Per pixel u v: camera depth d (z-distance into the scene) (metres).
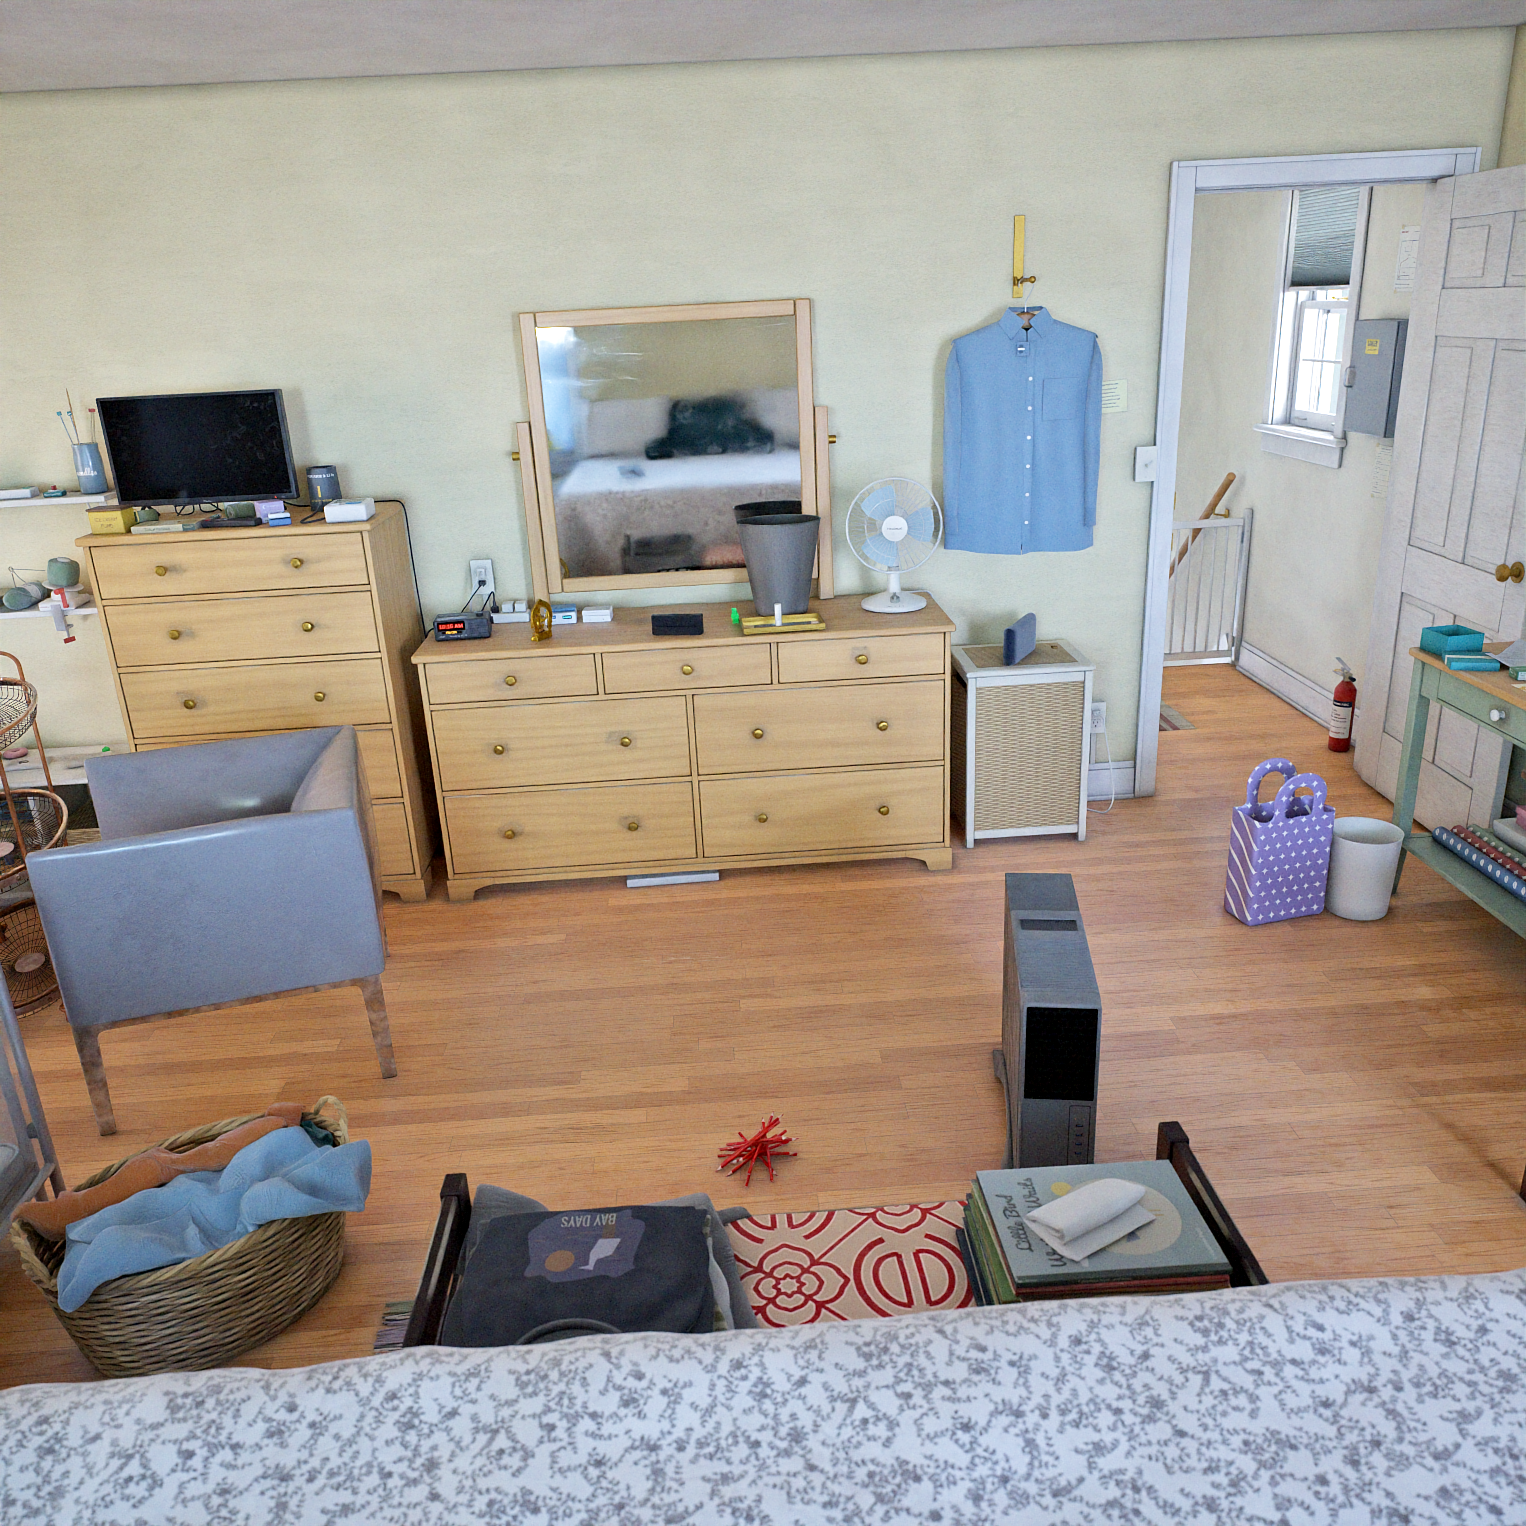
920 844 4.065
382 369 3.964
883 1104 2.915
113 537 3.606
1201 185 3.885
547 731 3.865
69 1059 3.264
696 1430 1.138
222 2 2.768
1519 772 4.004
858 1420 1.134
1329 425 5.215
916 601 4.004
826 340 4.004
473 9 2.944
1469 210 3.764
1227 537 5.864
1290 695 5.521
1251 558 5.865
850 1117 2.874
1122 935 3.619
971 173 3.858
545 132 3.758
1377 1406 1.127
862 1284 1.724
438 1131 2.899
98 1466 1.128
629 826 3.960
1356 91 3.835
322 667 3.780
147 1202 2.264
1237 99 3.826
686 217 3.858
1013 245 3.935
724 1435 1.132
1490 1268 2.348
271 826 2.815
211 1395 1.200
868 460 4.140
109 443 3.787
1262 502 5.713
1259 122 3.851
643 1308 1.586
